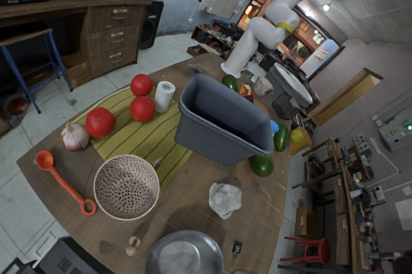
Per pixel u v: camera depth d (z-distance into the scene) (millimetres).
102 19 772
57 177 163
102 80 1242
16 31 352
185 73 510
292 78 1521
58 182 171
